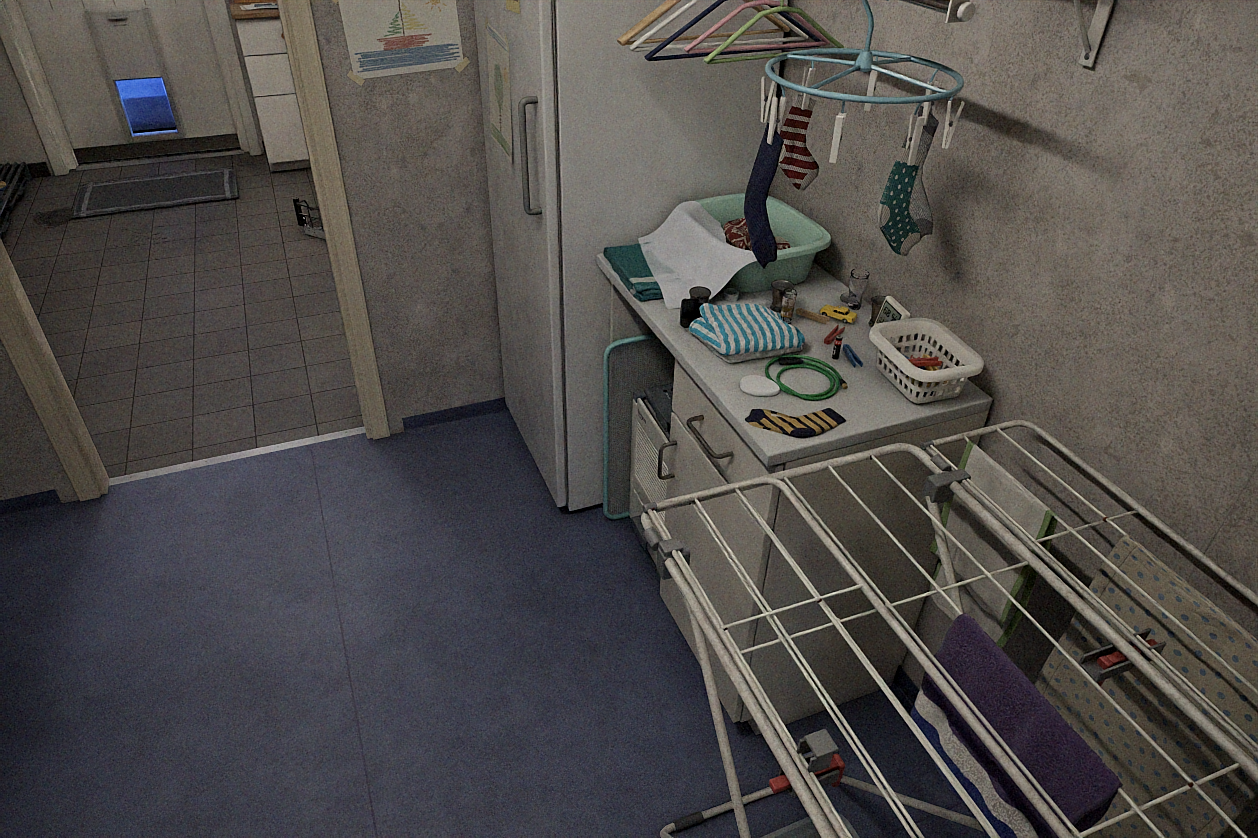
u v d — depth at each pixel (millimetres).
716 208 2081
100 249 4028
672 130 1984
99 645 2165
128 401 3031
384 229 2490
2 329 2240
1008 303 1518
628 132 1945
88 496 2600
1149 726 1289
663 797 1863
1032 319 1475
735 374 1641
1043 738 1015
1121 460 1365
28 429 2426
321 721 2000
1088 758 962
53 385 2383
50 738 1951
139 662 2125
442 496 2651
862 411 1548
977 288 1581
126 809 1818
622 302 2157
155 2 4607
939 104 1574
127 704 2027
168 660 2132
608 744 1965
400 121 2335
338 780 1881
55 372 2393
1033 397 1510
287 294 3701
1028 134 1401
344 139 2306
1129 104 1225
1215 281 1163
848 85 1808
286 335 3421
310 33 2122
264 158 5074
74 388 3091
